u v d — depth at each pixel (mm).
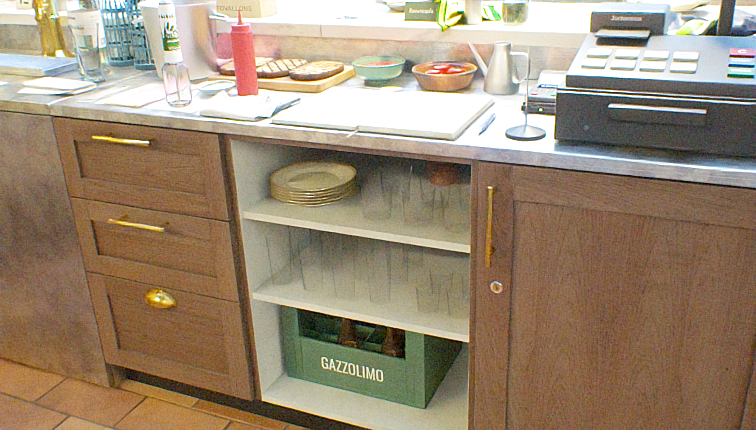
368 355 1881
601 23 1541
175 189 1794
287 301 1811
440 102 1657
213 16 2009
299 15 2185
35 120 1891
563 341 1513
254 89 1839
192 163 1741
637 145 1359
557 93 1369
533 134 1433
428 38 1927
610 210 1361
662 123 1313
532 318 1523
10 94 1957
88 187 1904
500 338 1563
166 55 1719
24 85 1987
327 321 2092
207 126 1669
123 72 2163
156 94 1872
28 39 2556
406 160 2054
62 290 2106
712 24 1569
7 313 2257
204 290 1872
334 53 2095
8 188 2035
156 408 2112
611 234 1386
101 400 2155
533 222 1442
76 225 1978
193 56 2010
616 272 1410
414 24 1955
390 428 1814
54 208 1988
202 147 1700
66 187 1939
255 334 1890
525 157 1388
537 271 1478
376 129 1510
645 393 1481
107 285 2018
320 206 1771
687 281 1360
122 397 2165
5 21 2519
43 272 2110
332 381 1966
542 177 1391
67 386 2225
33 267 2120
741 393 1398
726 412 1425
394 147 1494
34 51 2536
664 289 1384
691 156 1313
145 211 1853
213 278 1843
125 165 1832
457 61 1956
